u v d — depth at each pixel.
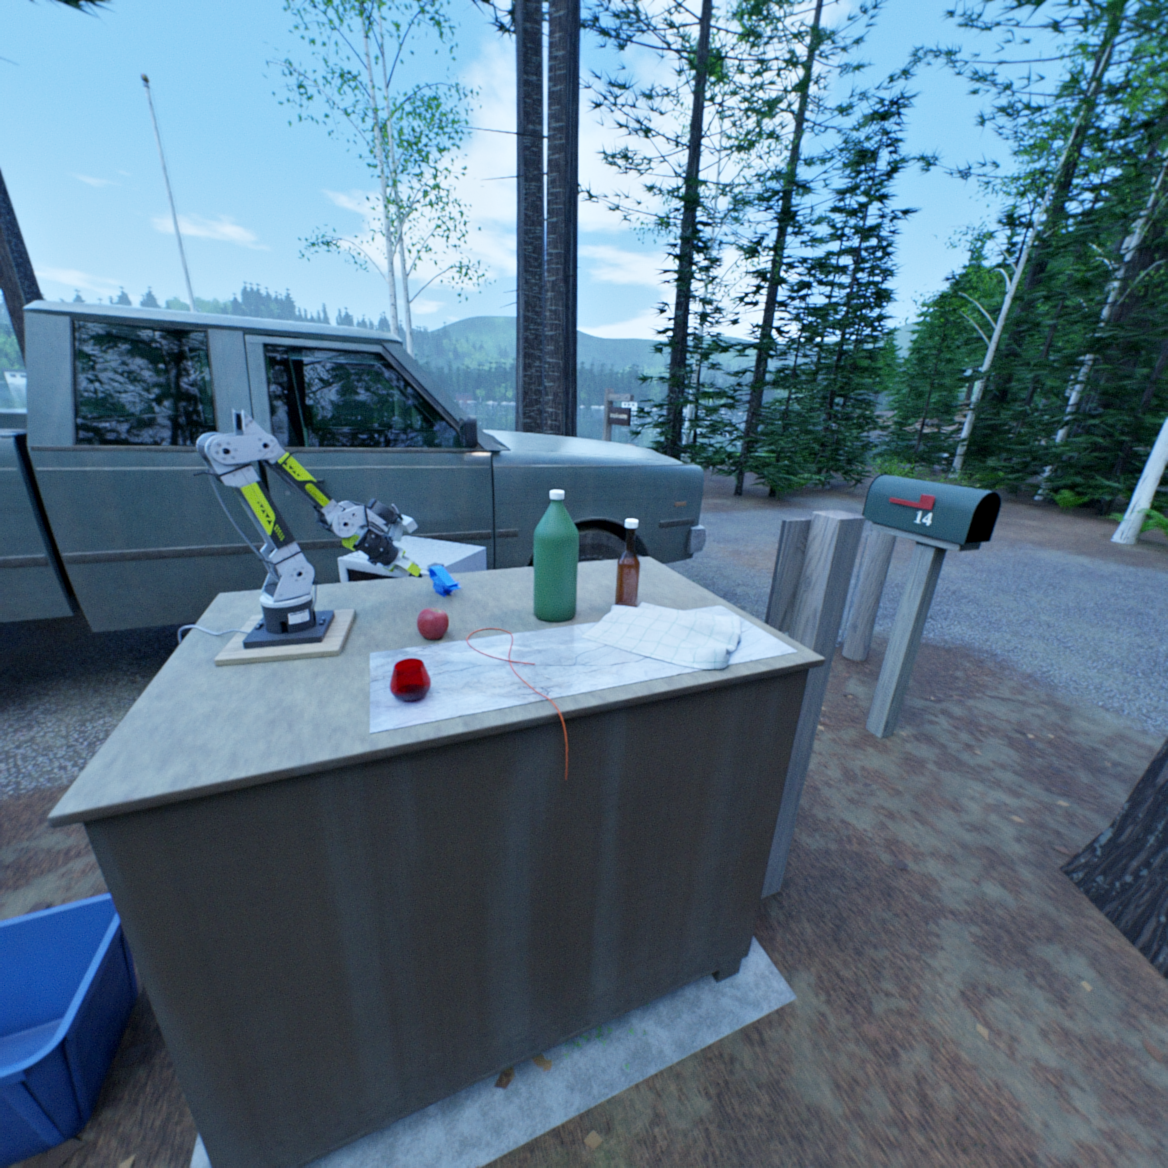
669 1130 1.126
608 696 0.905
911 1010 1.372
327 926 0.837
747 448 9.294
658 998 1.370
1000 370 12.761
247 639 0.994
